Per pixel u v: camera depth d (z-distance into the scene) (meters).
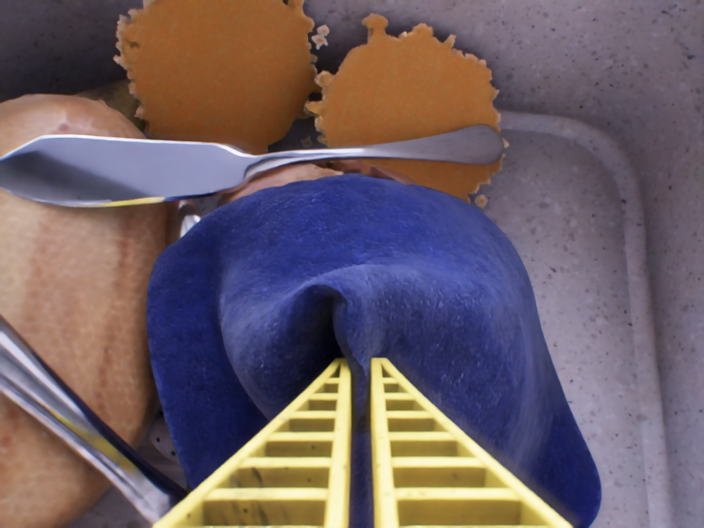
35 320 0.176
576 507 0.227
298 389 0.152
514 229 0.280
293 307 0.141
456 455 0.105
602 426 0.243
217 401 0.190
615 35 0.255
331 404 0.123
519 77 0.281
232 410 0.191
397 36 0.268
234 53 0.251
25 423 0.168
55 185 0.187
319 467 0.095
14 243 0.179
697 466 0.215
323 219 0.182
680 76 0.249
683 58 0.245
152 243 0.211
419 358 0.159
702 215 0.231
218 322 0.193
